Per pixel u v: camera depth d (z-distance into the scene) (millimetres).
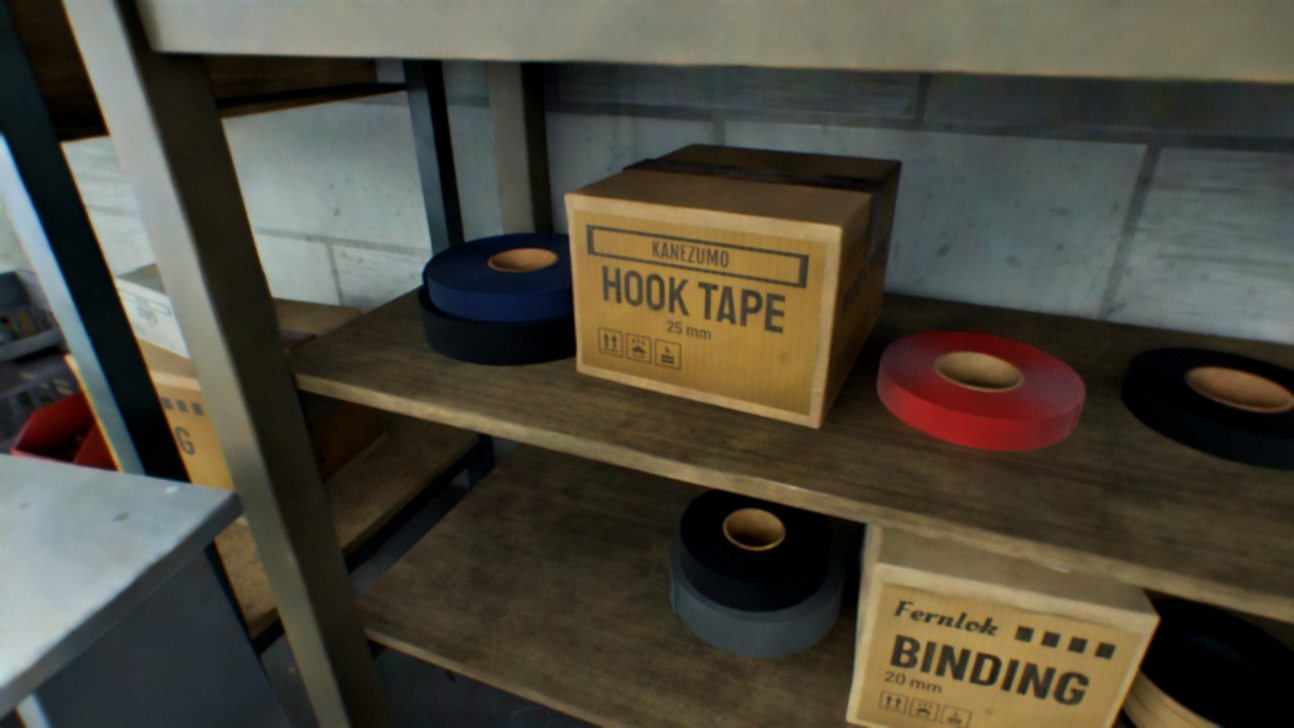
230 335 523
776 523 751
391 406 563
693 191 526
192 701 477
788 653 698
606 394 559
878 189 528
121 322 590
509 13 341
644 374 558
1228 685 638
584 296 552
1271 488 448
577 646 710
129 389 605
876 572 549
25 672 350
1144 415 515
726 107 822
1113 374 587
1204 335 656
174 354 870
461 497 1276
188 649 469
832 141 794
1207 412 484
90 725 407
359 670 723
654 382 559
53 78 558
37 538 431
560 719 877
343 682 703
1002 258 780
